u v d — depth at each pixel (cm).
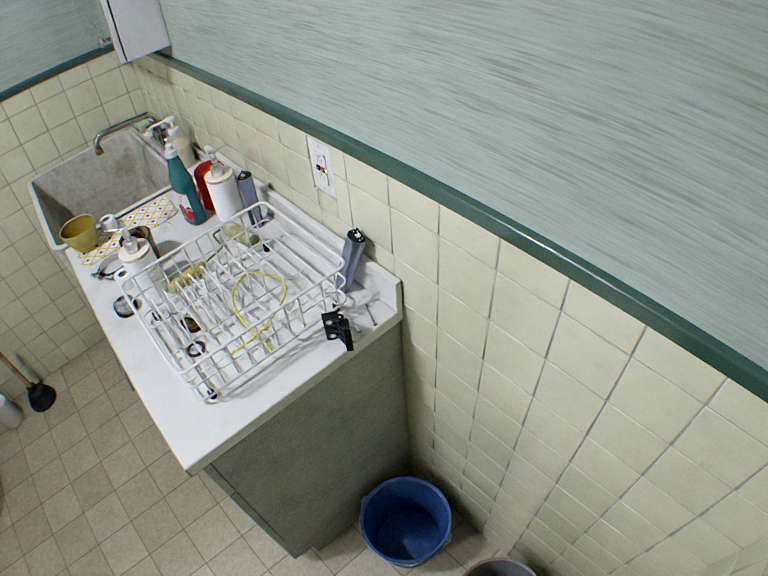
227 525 145.3
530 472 93.4
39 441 165.2
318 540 133.3
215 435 76.3
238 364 86.6
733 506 54.0
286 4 69.4
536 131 50.1
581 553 97.0
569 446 77.4
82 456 161.6
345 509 134.4
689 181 39.7
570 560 103.3
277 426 86.5
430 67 56.1
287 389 82.6
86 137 154.7
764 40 28.1
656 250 46.6
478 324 78.4
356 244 87.3
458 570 134.0
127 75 154.0
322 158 86.8
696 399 51.3
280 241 110.6
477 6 46.0
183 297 99.3
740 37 29.4
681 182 40.4
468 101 54.9
